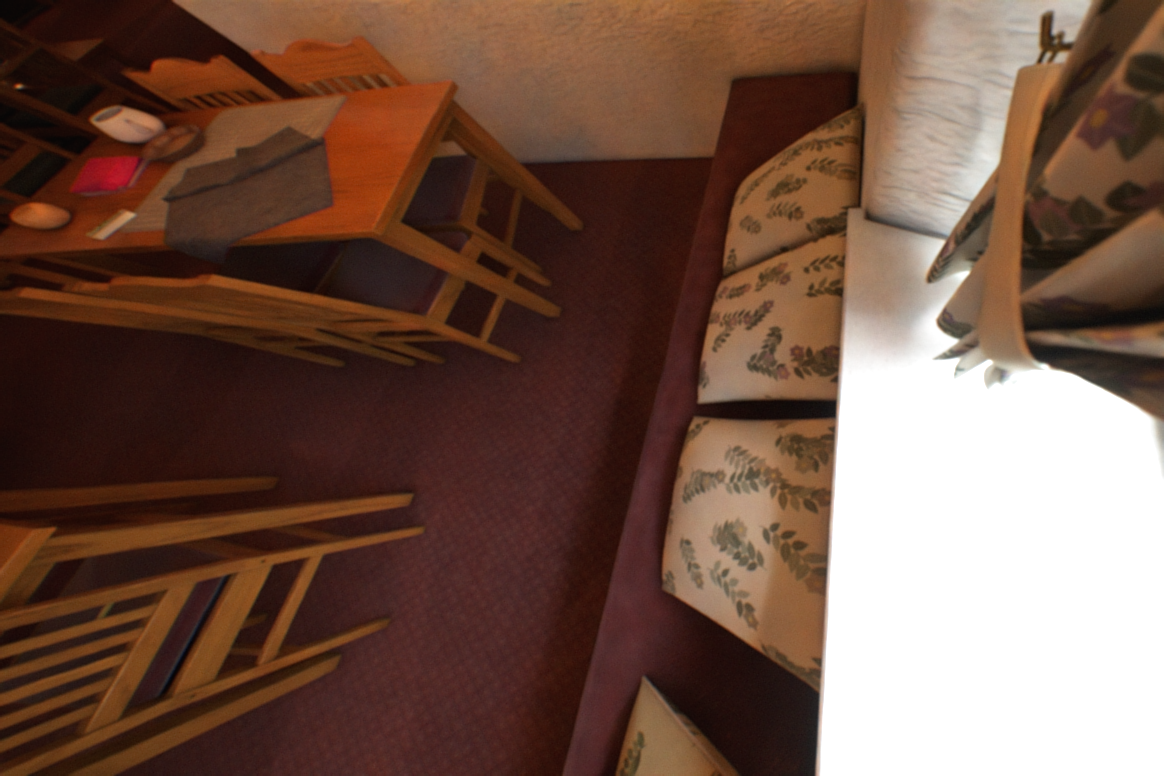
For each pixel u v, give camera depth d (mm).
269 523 1015
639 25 1296
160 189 1077
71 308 958
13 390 1833
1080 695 359
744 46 1338
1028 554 407
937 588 405
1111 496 418
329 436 1518
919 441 465
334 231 916
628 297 1607
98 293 824
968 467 447
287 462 1494
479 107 1694
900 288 551
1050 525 415
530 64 1470
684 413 919
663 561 753
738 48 1346
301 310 1022
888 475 454
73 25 3686
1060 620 382
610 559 1212
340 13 1335
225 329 1266
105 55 2413
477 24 1334
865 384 501
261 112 1178
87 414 1717
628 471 1316
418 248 1039
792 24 1254
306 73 1180
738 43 1329
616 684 725
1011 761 347
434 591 1240
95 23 3636
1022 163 238
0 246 1066
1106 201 188
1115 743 343
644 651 740
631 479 1304
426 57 1475
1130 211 188
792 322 701
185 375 1737
